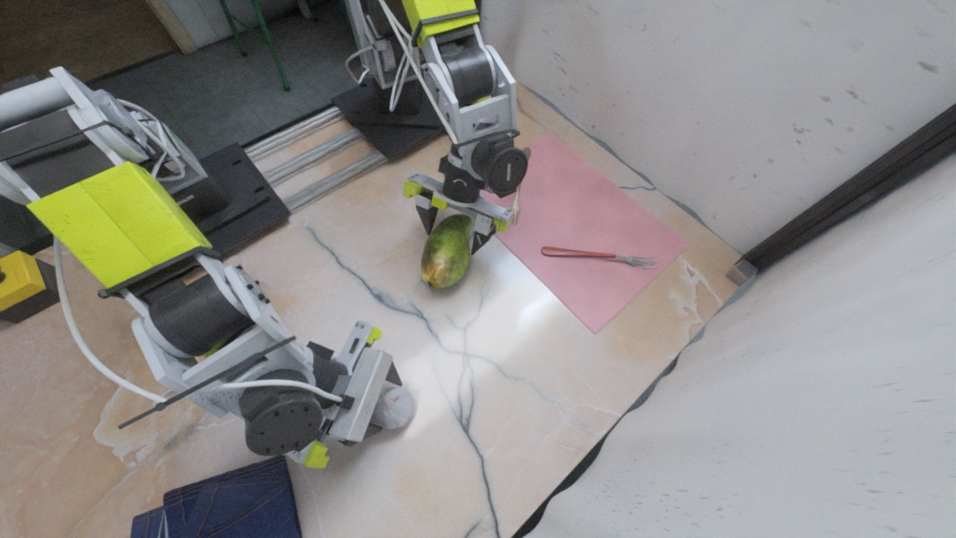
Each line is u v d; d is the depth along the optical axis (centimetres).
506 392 51.1
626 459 38.5
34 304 52.0
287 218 62.5
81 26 194.8
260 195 60.1
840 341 24.5
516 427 49.1
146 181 27.5
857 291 28.5
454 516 44.3
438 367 52.2
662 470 30.1
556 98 76.8
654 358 54.2
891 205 38.8
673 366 125.7
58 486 43.9
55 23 195.0
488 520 44.2
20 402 47.8
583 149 72.9
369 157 66.9
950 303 19.2
